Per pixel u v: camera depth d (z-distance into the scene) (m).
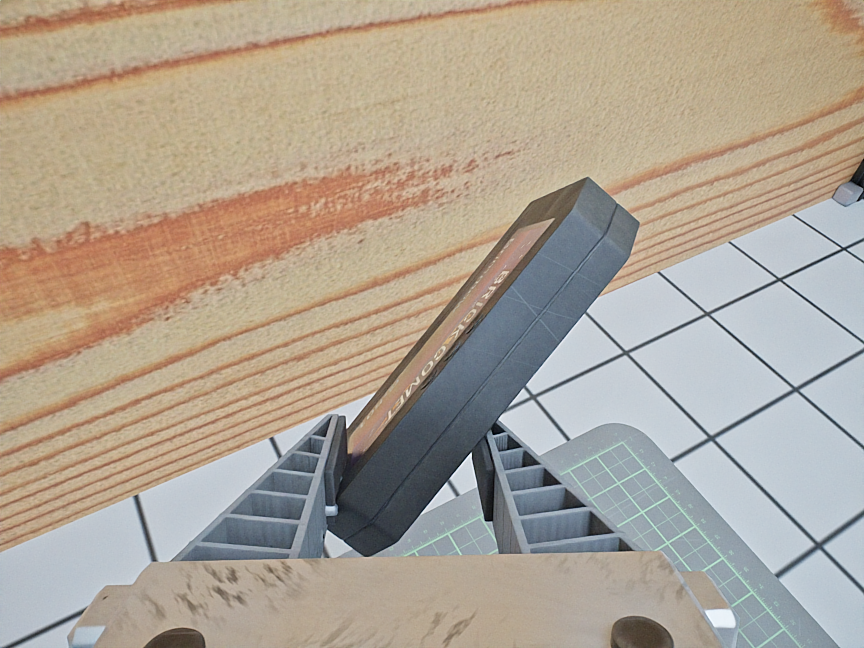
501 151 0.397
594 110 0.416
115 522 0.425
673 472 0.462
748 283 0.606
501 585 0.073
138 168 0.288
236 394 0.423
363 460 0.150
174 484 0.445
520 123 0.390
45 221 0.282
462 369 0.146
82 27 0.241
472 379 0.146
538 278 0.145
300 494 0.139
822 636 0.388
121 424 0.388
